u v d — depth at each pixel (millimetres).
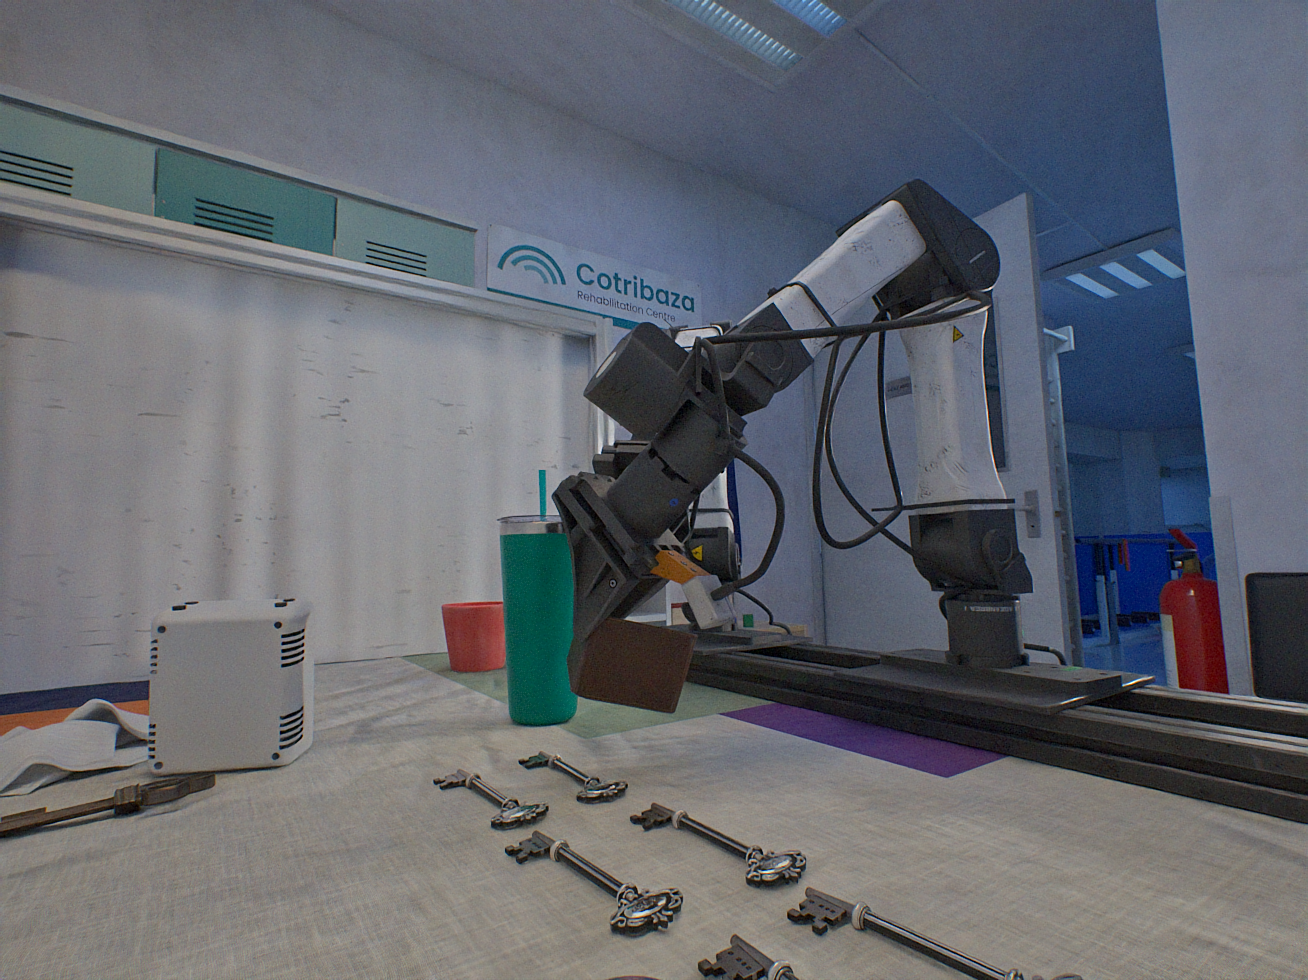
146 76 1648
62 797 458
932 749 532
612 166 2467
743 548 2661
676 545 542
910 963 254
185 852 365
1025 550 2120
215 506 1015
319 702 762
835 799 426
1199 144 1558
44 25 1542
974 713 533
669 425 496
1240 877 315
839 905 286
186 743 496
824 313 530
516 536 639
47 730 522
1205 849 345
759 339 462
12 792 464
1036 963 252
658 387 465
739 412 517
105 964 263
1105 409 7492
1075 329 4782
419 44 2047
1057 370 4194
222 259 1008
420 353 1212
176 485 983
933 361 608
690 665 851
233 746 504
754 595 2670
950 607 613
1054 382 4195
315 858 355
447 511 1206
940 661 620
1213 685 1577
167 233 971
